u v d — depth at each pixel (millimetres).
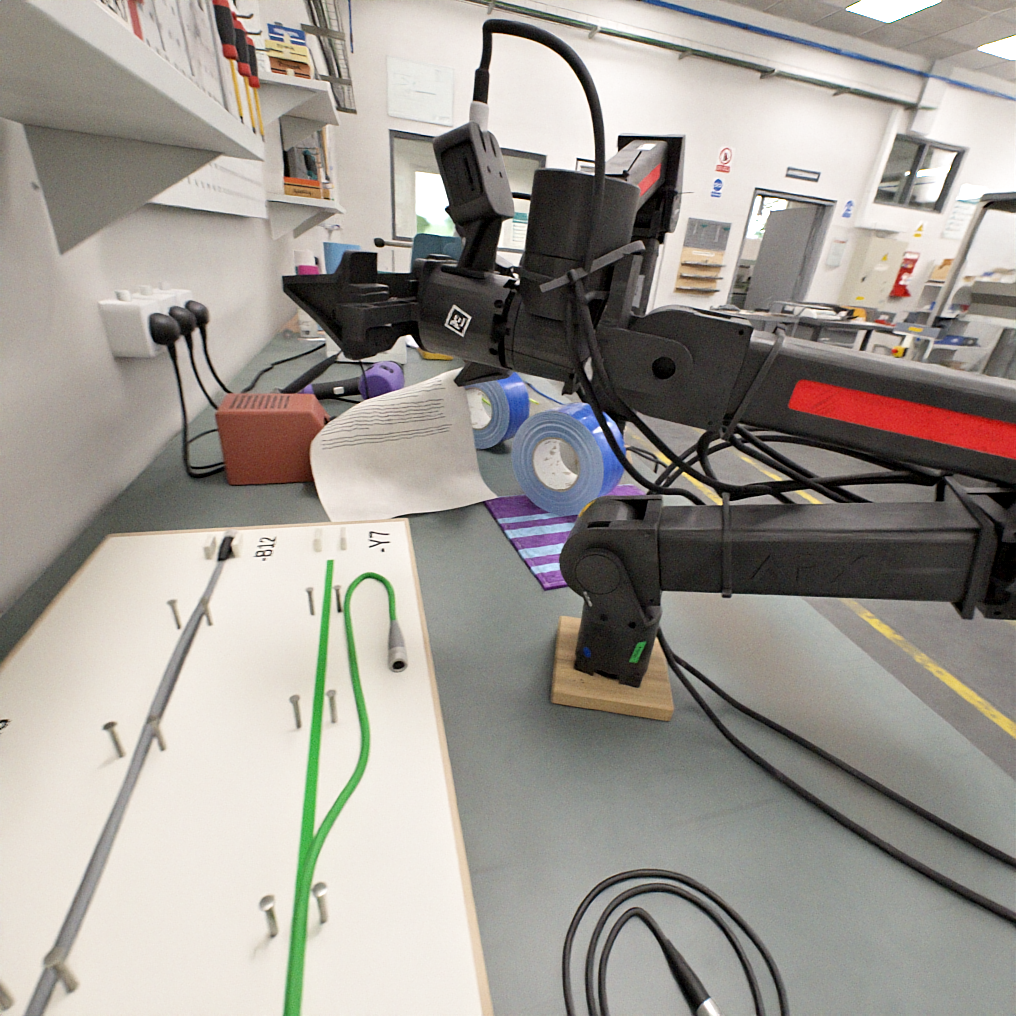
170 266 857
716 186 5921
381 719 354
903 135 6265
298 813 292
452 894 263
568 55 241
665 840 311
